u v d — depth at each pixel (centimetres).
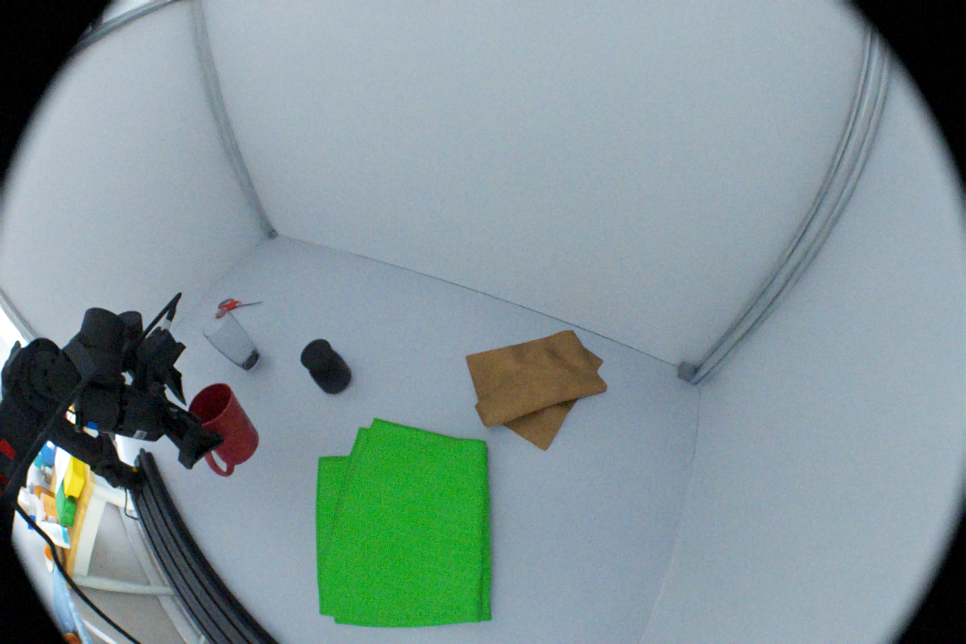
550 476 40.6
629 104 23.5
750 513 20.5
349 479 36.0
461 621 25.0
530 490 39.4
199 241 60.8
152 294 49.5
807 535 10.6
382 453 38.7
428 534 32.1
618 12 14.2
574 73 23.3
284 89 36.4
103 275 29.8
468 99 31.5
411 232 58.6
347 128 42.0
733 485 26.3
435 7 19.9
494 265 55.8
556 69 23.7
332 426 45.2
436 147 40.1
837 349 14.5
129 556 43.0
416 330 57.5
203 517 31.6
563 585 30.6
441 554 30.3
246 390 48.8
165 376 26.5
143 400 15.3
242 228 75.1
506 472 41.2
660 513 35.5
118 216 28.9
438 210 50.9
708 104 18.1
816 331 18.6
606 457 41.9
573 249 44.7
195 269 63.0
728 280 33.2
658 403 47.0
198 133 41.5
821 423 14.8
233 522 32.6
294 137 47.5
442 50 25.8
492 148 36.8
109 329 11.3
